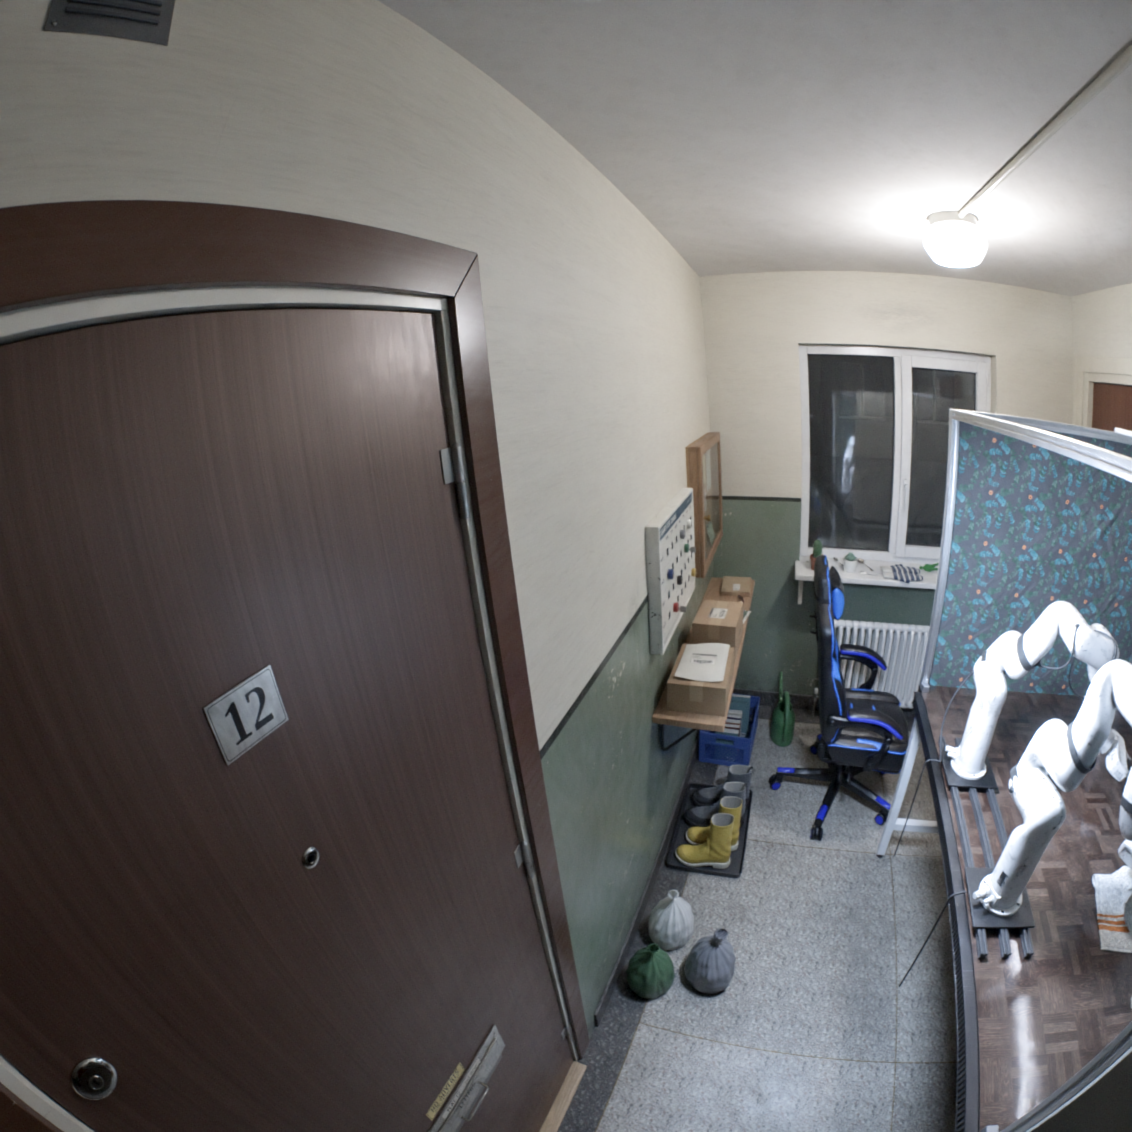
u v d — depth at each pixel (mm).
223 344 362
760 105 733
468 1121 716
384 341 558
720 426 2744
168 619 341
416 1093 617
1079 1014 456
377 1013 560
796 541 2780
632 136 909
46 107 122
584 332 1070
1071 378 1708
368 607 576
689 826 2364
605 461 1228
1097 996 459
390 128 468
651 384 1594
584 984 1331
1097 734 580
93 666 274
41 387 211
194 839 353
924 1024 1157
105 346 256
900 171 909
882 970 1423
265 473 428
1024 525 1295
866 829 2096
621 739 1474
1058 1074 382
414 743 661
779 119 780
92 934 237
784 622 2973
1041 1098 364
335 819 525
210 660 382
